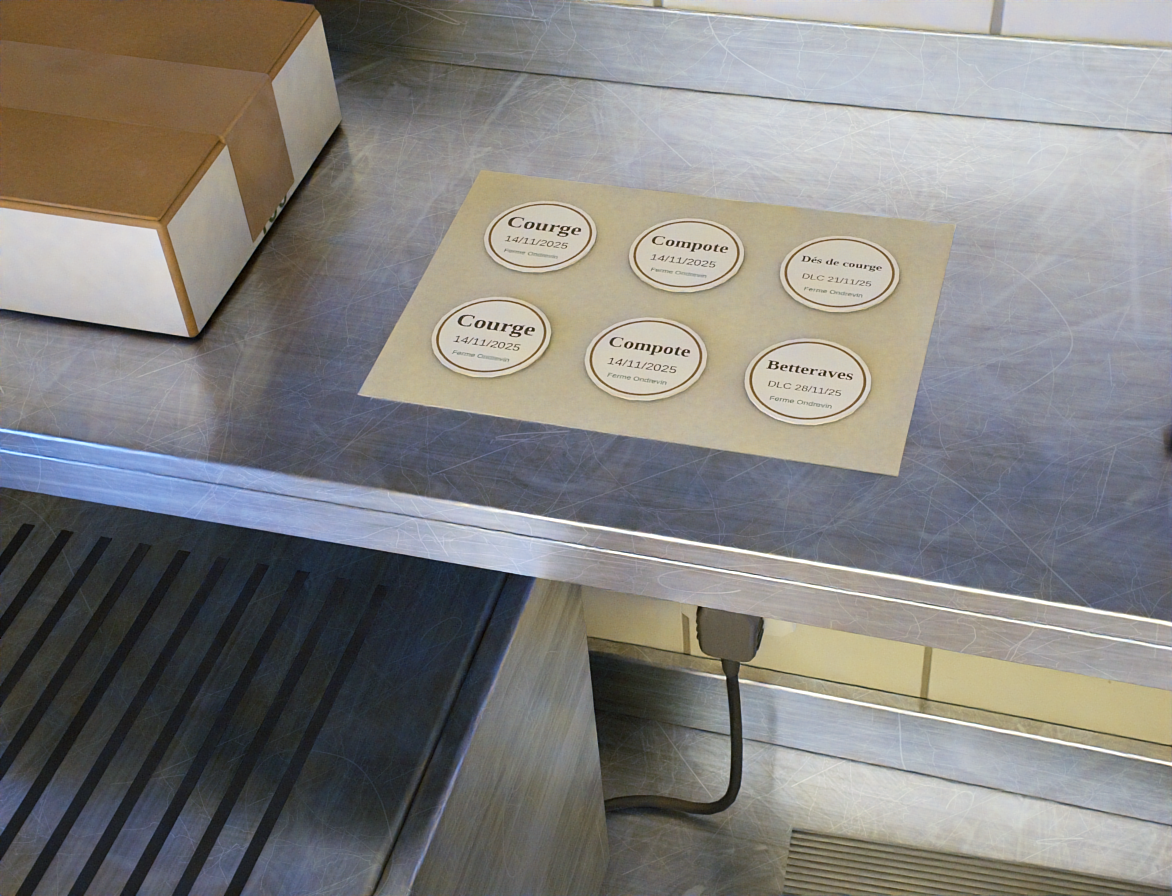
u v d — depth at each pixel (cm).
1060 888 104.7
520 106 81.8
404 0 82.9
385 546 66.5
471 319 70.6
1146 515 61.1
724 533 61.7
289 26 76.3
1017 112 78.0
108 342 71.4
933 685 107.3
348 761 73.6
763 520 62.0
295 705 75.9
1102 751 104.7
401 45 84.7
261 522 67.6
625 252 73.4
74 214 68.0
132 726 75.7
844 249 72.3
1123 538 60.4
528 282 72.4
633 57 81.5
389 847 70.6
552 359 68.8
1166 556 59.7
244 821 71.8
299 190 78.1
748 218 74.5
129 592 81.2
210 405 68.3
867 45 77.7
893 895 104.9
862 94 79.5
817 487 63.0
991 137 77.5
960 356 67.5
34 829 72.3
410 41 84.4
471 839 76.4
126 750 74.8
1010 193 74.6
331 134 80.5
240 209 72.9
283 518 67.0
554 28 81.6
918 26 77.1
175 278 68.9
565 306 71.1
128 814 72.4
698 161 77.8
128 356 70.7
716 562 61.8
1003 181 75.2
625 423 65.9
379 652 77.6
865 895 105.0
